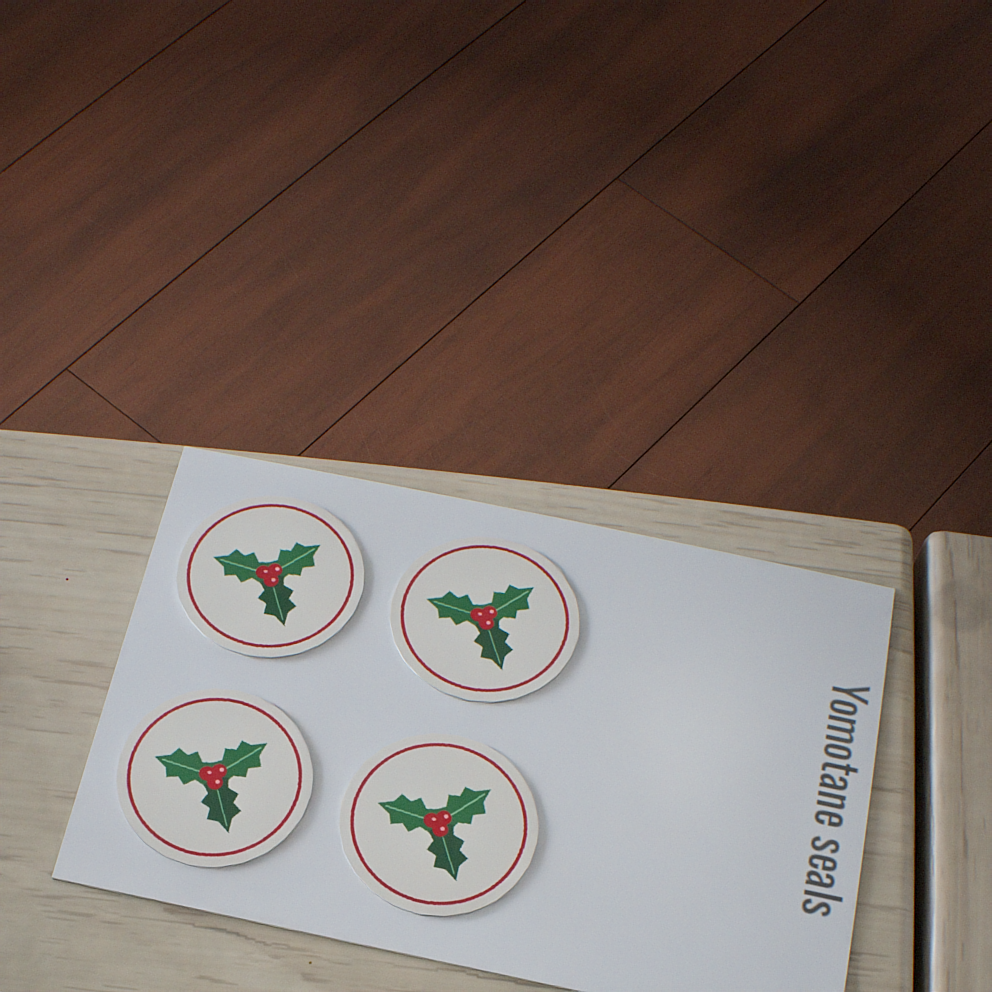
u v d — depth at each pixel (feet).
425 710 1.308
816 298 5.075
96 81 5.383
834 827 1.274
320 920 1.253
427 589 1.340
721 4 5.489
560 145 5.277
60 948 1.251
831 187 5.222
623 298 5.074
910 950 1.248
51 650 1.331
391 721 1.305
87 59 5.417
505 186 5.221
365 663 1.322
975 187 5.227
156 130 5.309
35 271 5.125
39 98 5.362
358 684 1.316
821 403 4.947
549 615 1.332
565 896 1.258
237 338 5.033
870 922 1.252
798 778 1.287
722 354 5.005
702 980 1.236
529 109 5.328
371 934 1.250
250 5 5.491
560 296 5.077
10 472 1.385
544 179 5.230
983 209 5.197
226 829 1.275
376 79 5.374
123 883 1.264
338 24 5.458
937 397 4.955
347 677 1.318
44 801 1.289
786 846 1.269
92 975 1.244
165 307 5.074
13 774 1.297
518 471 4.871
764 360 4.998
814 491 4.846
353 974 1.242
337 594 1.339
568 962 1.241
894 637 1.329
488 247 5.140
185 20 5.471
